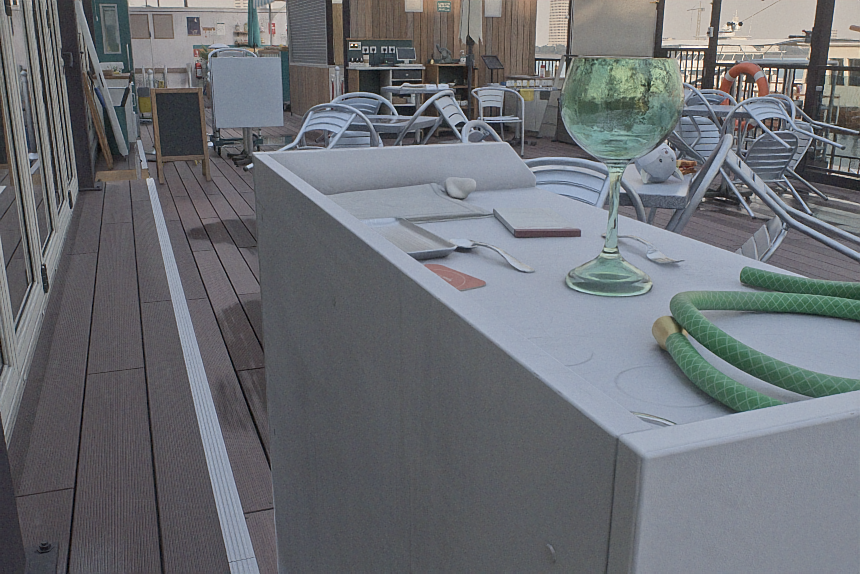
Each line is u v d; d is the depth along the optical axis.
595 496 0.317
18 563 1.346
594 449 0.314
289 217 0.887
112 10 19.997
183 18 20.632
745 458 0.300
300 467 0.986
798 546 0.325
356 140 5.832
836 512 0.327
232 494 1.674
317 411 0.846
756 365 0.495
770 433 0.301
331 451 0.798
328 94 11.896
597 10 10.402
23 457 1.828
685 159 6.618
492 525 0.421
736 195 5.940
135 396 2.153
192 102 7.331
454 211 1.024
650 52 9.457
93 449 1.866
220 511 1.612
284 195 0.903
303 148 4.799
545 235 0.917
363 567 0.716
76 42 5.067
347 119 4.874
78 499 1.658
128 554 1.477
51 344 2.532
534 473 0.367
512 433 0.386
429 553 0.528
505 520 0.404
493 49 11.550
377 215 1.000
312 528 0.949
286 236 0.917
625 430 0.303
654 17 9.316
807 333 0.608
